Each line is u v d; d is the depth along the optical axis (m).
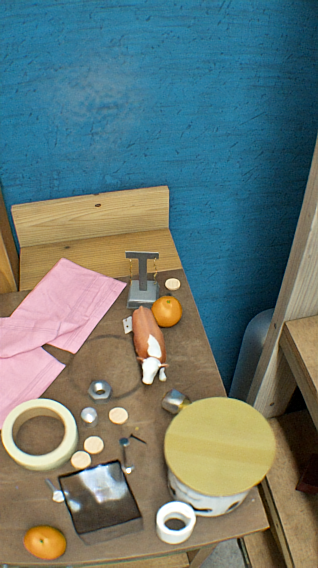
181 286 0.797
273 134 0.830
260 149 0.850
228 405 0.494
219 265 1.057
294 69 0.735
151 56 0.678
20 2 0.558
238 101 0.767
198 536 0.487
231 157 0.851
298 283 0.655
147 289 0.767
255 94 0.762
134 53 0.668
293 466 0.891
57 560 0.455
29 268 0.828
